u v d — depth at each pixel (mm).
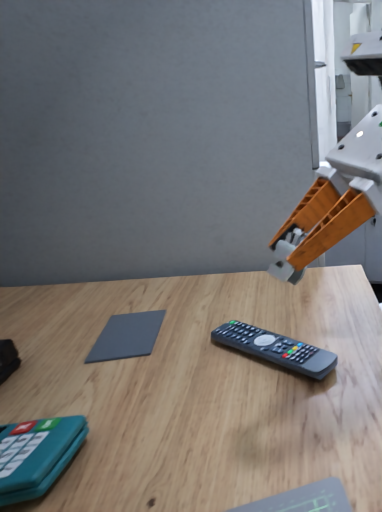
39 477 383
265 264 912
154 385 546
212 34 716
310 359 568
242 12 712
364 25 5131
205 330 671
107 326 669
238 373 571
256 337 617
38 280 827
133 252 842
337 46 6839
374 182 352
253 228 873
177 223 836
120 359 596
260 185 839
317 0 3257
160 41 705
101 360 589
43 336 648
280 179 842
